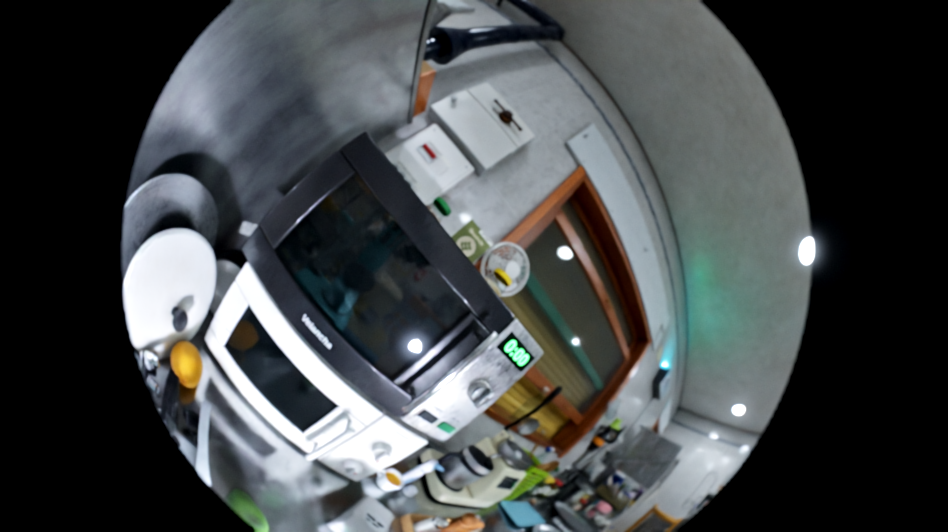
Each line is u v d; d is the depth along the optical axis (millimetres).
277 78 155
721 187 711
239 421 134
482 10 797
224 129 132
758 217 423
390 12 178
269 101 180
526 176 838
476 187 772
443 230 293
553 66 935
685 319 1605
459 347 303
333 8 106
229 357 186
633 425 1335
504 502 468
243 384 190
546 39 760
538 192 855
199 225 143
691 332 1627
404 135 691
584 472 946
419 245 283
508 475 438
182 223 99
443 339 296
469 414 312
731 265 848
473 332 310
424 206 284
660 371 1349
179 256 87
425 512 264
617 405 1135
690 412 1959
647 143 1141
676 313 1443
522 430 620
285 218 221
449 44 532
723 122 414
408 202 277
